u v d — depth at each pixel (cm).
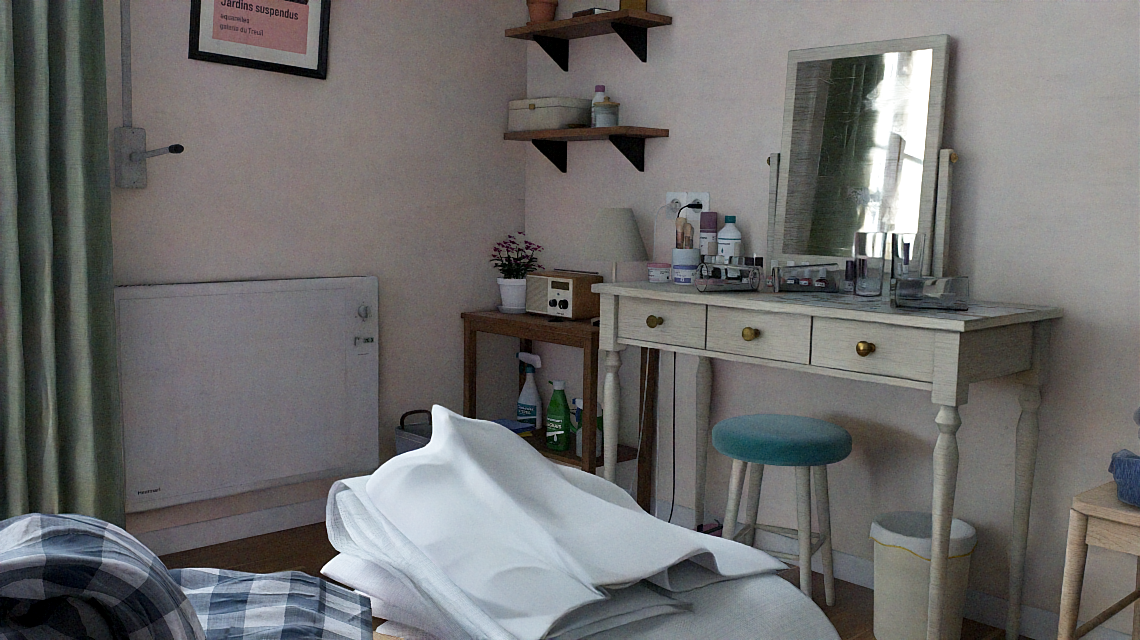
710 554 100.7
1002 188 234.2
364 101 310.0
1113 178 216.5
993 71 233.9
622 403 327.4
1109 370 219.6
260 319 284.4
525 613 90.3
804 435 233.6
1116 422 219.2
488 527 99.4
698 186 299.2
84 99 238.8
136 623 66.5
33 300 234.2
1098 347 221.0
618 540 98.9
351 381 305.8
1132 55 212.0
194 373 273.3
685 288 258.0
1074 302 224.1
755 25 280.9
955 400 199.0
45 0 220.2
